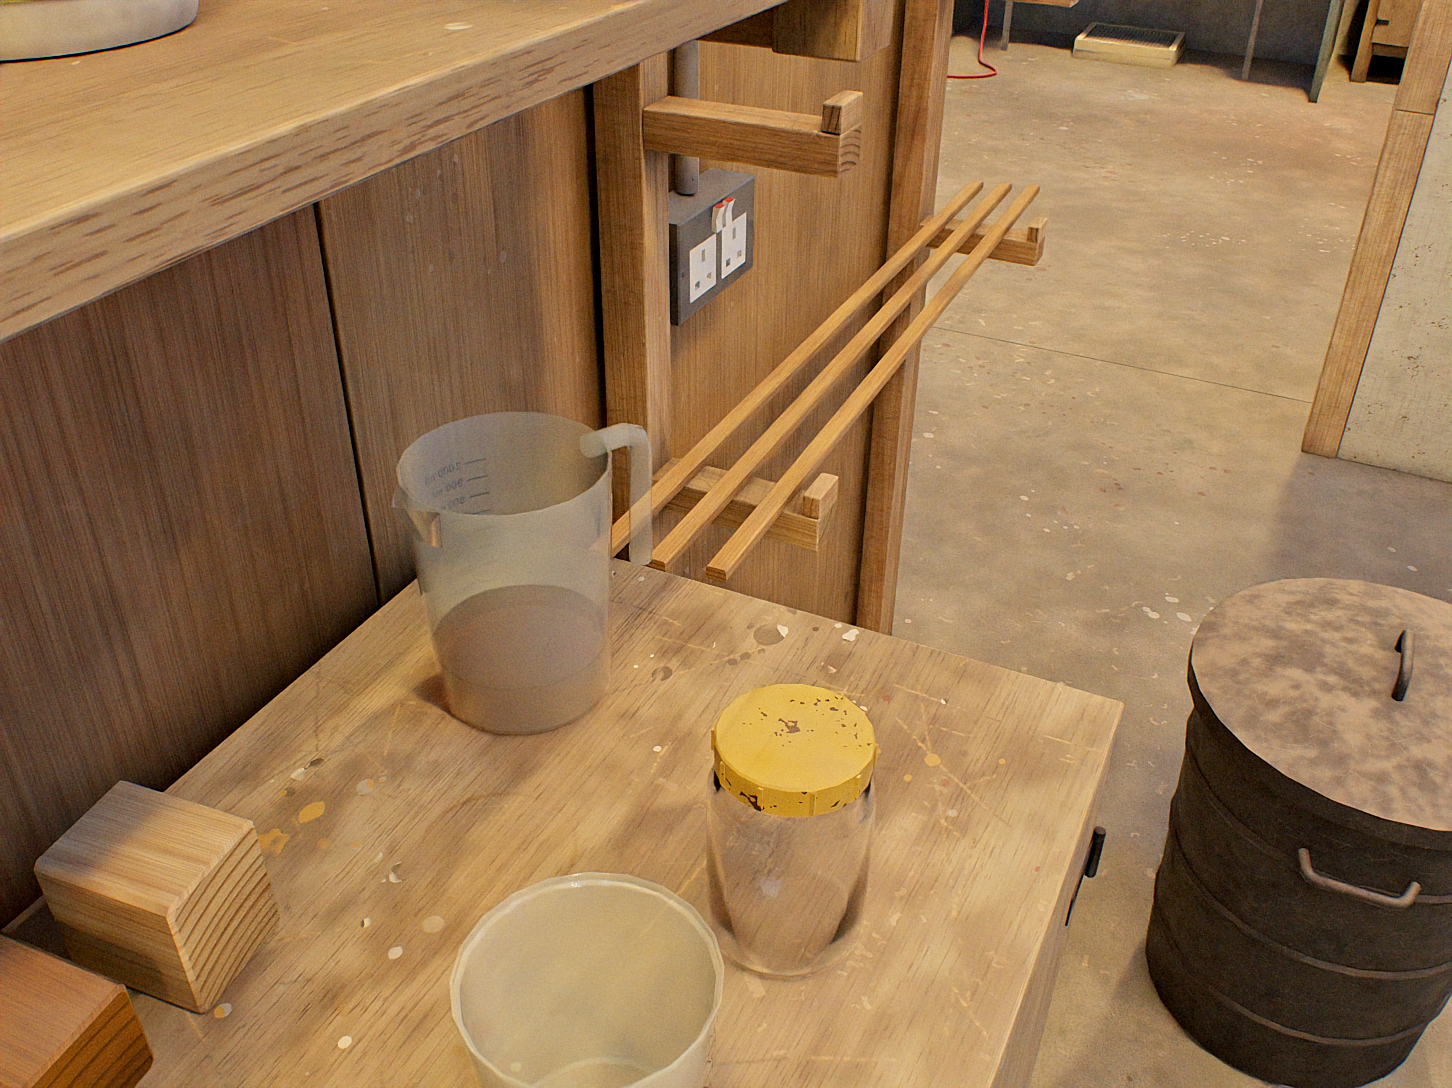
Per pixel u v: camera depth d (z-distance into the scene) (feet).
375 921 2.016
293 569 2.505
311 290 2.354
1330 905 4.749
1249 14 21.718
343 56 1.112
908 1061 1.816
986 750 2.363
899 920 2.031
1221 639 5.174
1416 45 8.390
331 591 2.630
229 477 2.282
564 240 3.110
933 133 5.105
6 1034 1.619
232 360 2.218
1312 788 4.486
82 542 2.018
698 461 3.507
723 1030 1.858
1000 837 2.182
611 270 3.219
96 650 2.098
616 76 2.943
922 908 2.051
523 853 2.141
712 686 2.510
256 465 2.338
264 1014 1.867
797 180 4.366
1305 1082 5.350
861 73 4.669
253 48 1.141
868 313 5.459
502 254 2.886
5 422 1.835
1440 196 8.796
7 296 0.756
